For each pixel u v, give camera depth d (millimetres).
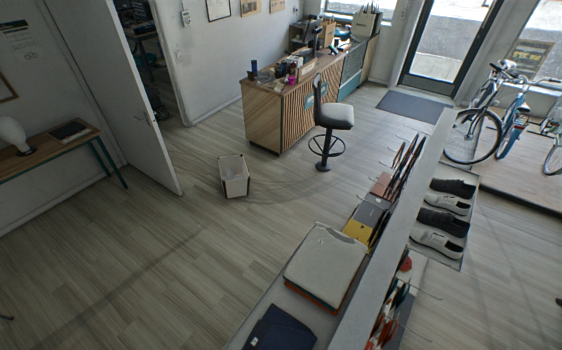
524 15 3609
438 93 4903
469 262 2436
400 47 4595
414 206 1152
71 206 2905
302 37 5403
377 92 4963
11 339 1966
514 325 2049
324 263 1134
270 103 3049
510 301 2181
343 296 1105
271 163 3451
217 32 3780
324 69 3434
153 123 2343
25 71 2280
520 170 3220
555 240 2612
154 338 1974
